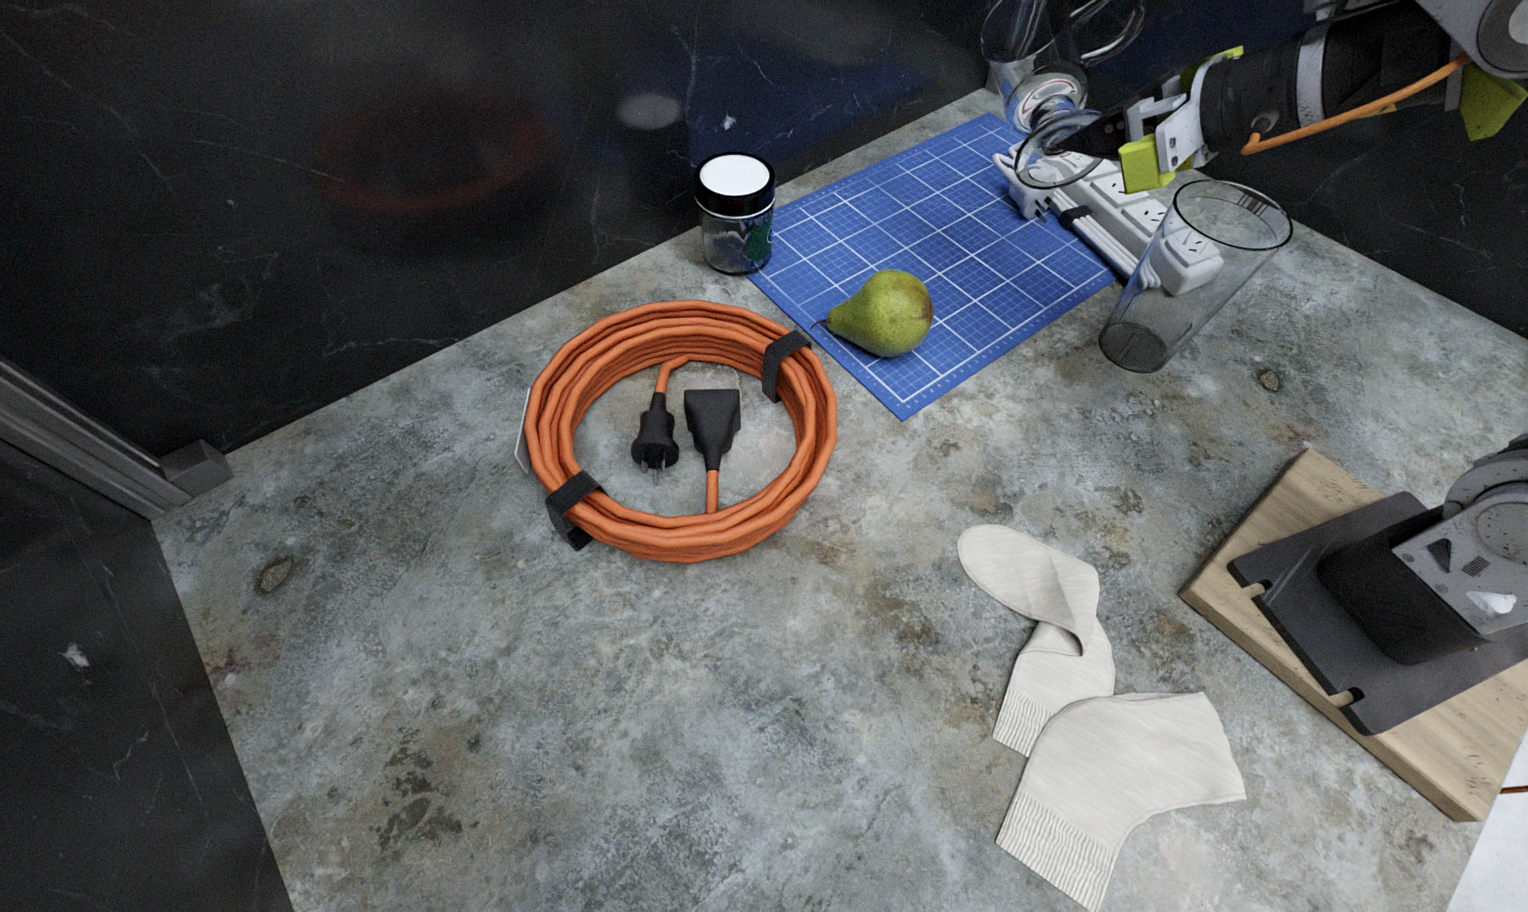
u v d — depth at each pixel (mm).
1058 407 559
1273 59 365
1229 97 382
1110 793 389
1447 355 610
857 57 670
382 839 366
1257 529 477
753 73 595
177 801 321
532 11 438
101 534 405
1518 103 308
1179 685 429
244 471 496
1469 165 592
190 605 436
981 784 392
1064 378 578
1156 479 520
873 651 435
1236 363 595
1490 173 585
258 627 430
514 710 406
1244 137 392
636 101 535
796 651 433
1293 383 584
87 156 342
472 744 394
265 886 338
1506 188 582
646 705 411
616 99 522
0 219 336
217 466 477
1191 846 377
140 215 373
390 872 357
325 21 370
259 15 350
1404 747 395
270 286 444
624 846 368
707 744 399
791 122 669
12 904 223
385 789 379
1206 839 380
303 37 368
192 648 415
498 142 482
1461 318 640
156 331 417
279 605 438
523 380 555
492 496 491
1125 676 431
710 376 565
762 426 536
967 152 769
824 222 685
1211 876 369
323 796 376
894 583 463
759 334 531
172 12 328
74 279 372
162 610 412
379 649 424
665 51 522
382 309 509
